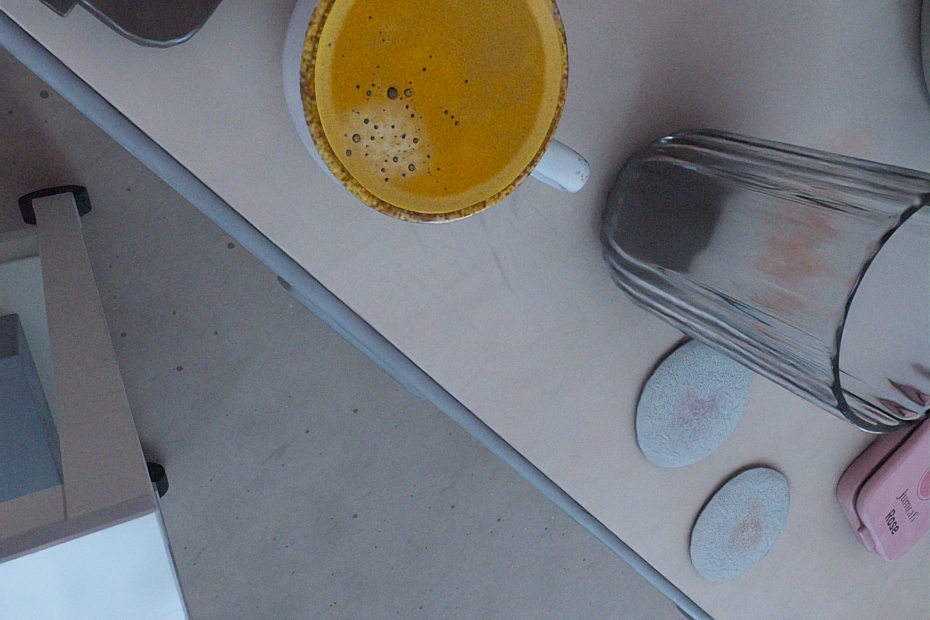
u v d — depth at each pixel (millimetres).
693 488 345
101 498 377
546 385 290
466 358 271
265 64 211
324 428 1213
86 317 572
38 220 801
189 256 1040
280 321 1125
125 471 395
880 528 391
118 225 990
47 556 351
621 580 1637
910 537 407
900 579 451
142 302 1033
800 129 304
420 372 264
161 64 200
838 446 383
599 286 286
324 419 1208
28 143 919
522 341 279
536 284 273
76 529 358
